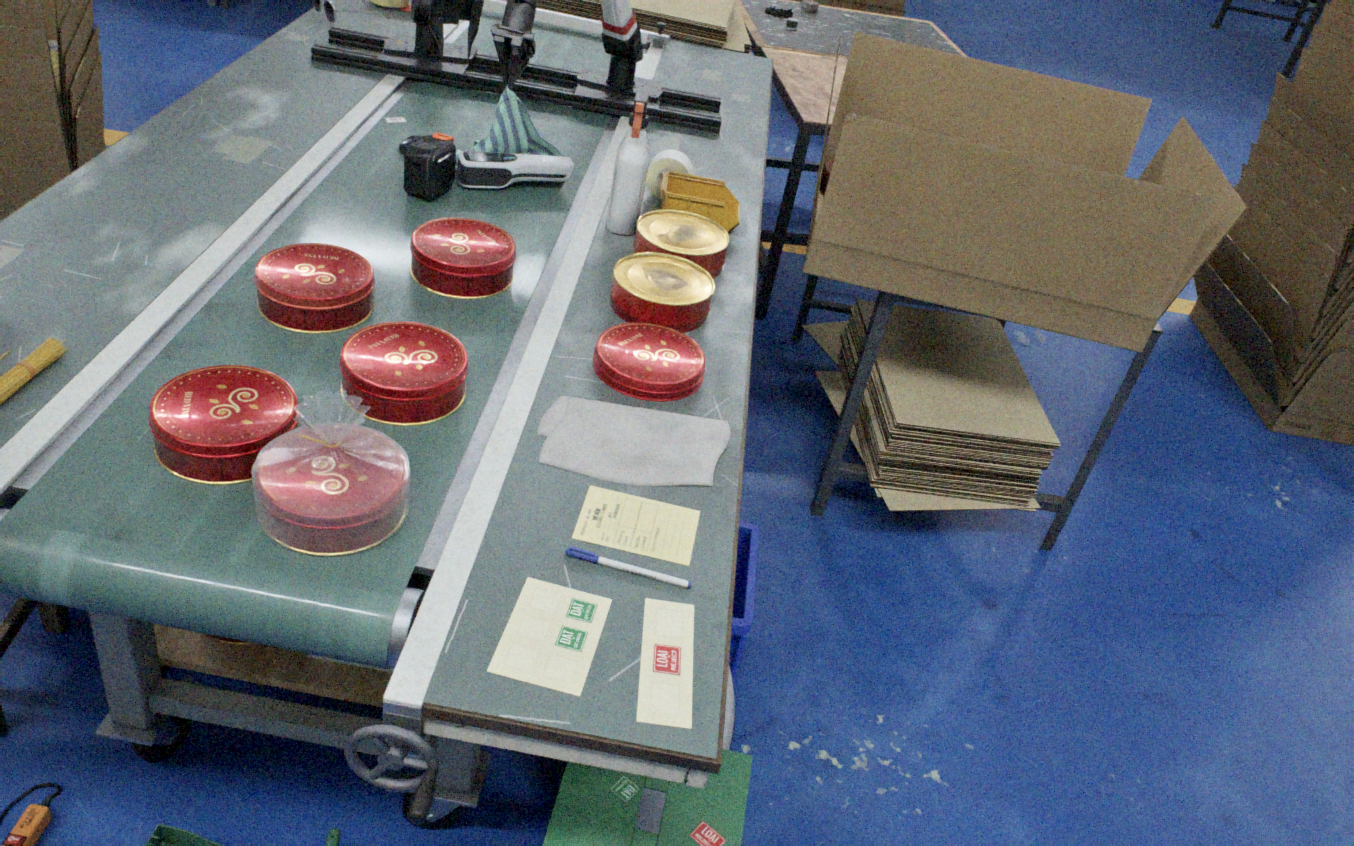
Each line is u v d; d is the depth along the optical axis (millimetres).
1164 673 2389
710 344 1723
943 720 2166
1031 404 2540
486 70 2552
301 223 1819
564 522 1322
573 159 2236
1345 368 3166
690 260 1853
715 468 1463
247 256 1710
